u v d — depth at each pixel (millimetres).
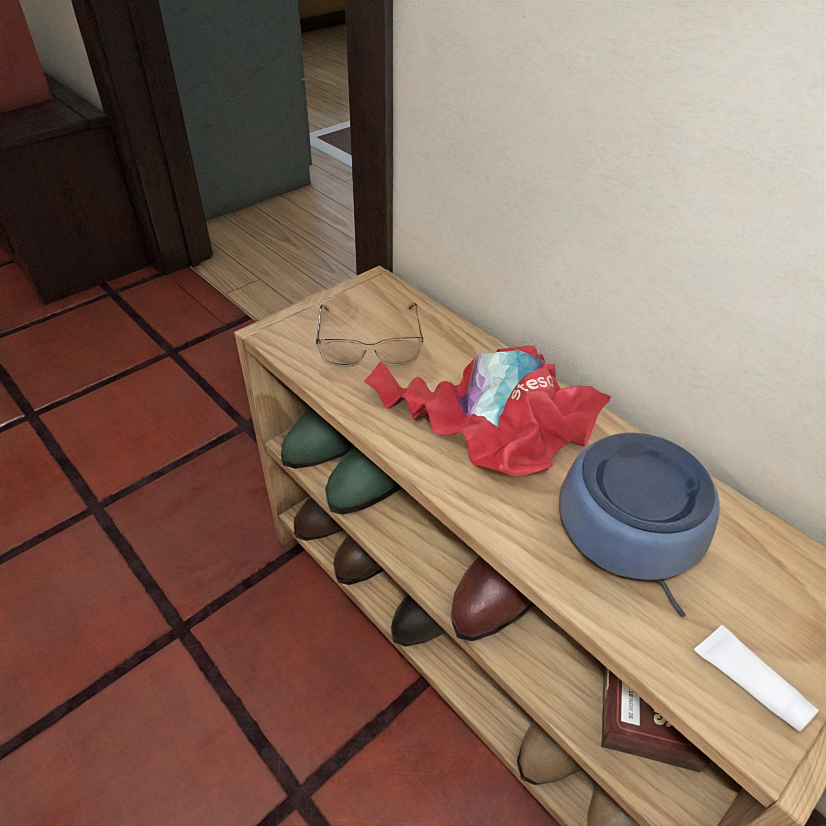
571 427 756
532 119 748
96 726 1052
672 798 726
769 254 620
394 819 967
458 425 817
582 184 739
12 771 1003
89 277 1909
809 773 544
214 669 1126
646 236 709
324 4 3868
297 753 1030
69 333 1775
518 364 797
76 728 1049
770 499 746
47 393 1605
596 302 802
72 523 1336
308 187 2426
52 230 1770
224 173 2183
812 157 556
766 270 629
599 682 817
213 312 1857
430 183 925
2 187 1634
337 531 1207
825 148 546
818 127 543
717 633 623
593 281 790
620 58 640
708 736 563
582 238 773
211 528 1330
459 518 723
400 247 1047
